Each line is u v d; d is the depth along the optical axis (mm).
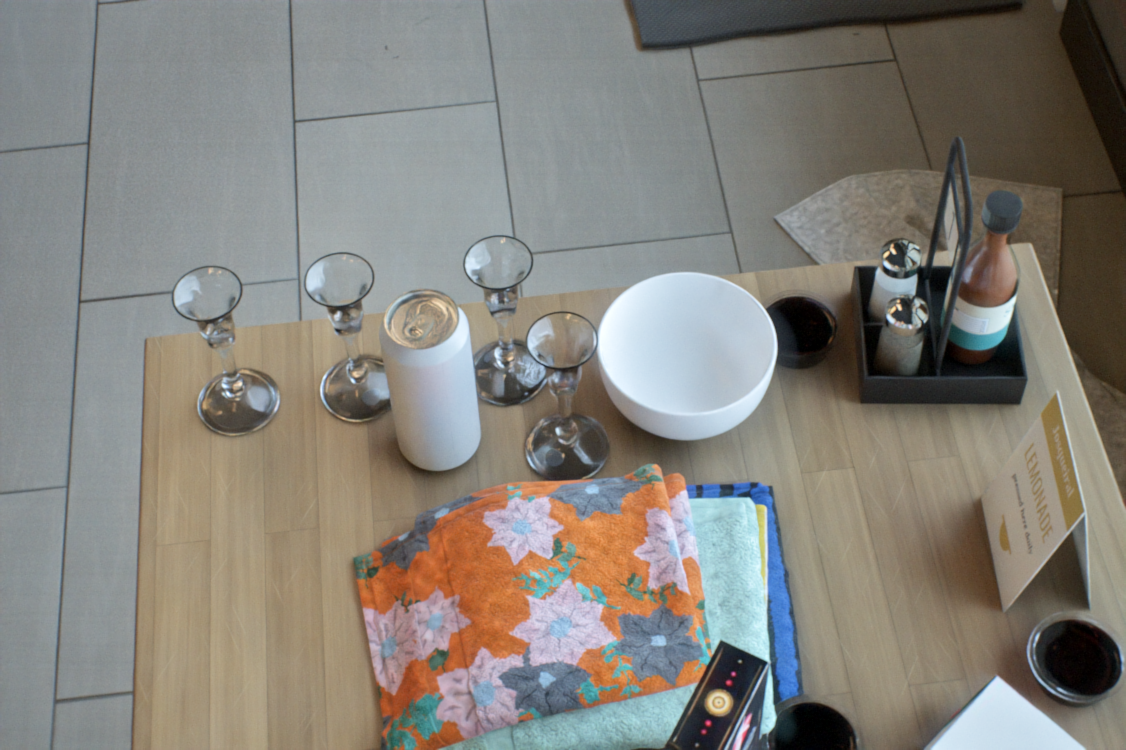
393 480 1394
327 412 1434
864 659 1290
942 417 1414
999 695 1203
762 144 2617
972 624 1305
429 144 2635
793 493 1376
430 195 2575
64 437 2341
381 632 1307
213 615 1327
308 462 1406
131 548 2238
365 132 2654
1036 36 2733
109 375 2400
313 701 1283
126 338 2437
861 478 1382
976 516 1359
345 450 1412
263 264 2507
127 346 2428
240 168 2617
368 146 2637
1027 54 2711
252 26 2797
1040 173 2567
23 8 2837
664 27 2754
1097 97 2596
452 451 1371
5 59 2769
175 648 1312
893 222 2490
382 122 2665
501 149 2626
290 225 2549
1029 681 1276
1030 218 2512
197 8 2825
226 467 1405
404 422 1348
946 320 1352
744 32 2741
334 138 2648
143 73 2741
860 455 1395
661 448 1404
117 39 2788
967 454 1393
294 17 2807
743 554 1290
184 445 1419
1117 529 1349
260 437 1421
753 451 1400
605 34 2764
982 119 2633
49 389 2388
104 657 2148
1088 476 1377
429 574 1307
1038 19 2755
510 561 1283
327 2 2825
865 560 1339
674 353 1448
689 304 1439
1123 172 2526
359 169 2610
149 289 2486
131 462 2315
